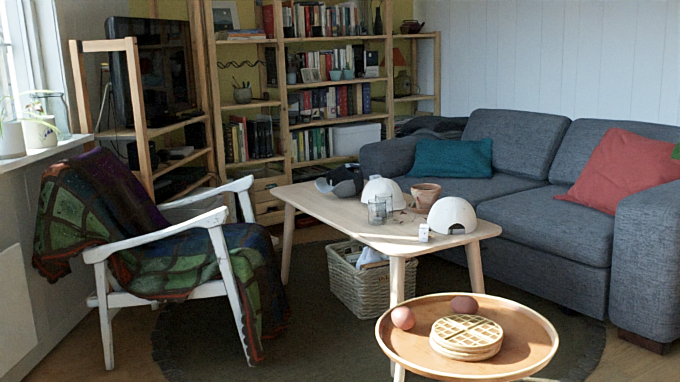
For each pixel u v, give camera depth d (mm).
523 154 3280
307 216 4010
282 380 2164
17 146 2112
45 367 2323
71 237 2171
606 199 2600
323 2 3917
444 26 4314
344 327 2553
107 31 2655
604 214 2562
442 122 3690
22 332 2101
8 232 2201
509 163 3323
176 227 2129
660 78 3060
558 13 3504
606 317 2403
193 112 3351
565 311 2561
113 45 2601
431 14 4407
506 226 2722
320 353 2345
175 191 3036
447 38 4308
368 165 3578
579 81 3461
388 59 4129
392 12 4463
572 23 3437
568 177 3012
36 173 2405
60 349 2463
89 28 2921
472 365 1400
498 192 3038
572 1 3414
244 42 3531
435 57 4370
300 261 3359
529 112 3419
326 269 3223
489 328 1495
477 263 2264
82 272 2774
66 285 2620
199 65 3423
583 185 2731
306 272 3192
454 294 1755
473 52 4119
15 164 2069
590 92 3413
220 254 2155
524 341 1501
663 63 3034
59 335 2529
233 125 3677
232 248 2321
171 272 2205
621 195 2551
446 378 1338
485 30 3996
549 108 3668
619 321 2315
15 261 2074
